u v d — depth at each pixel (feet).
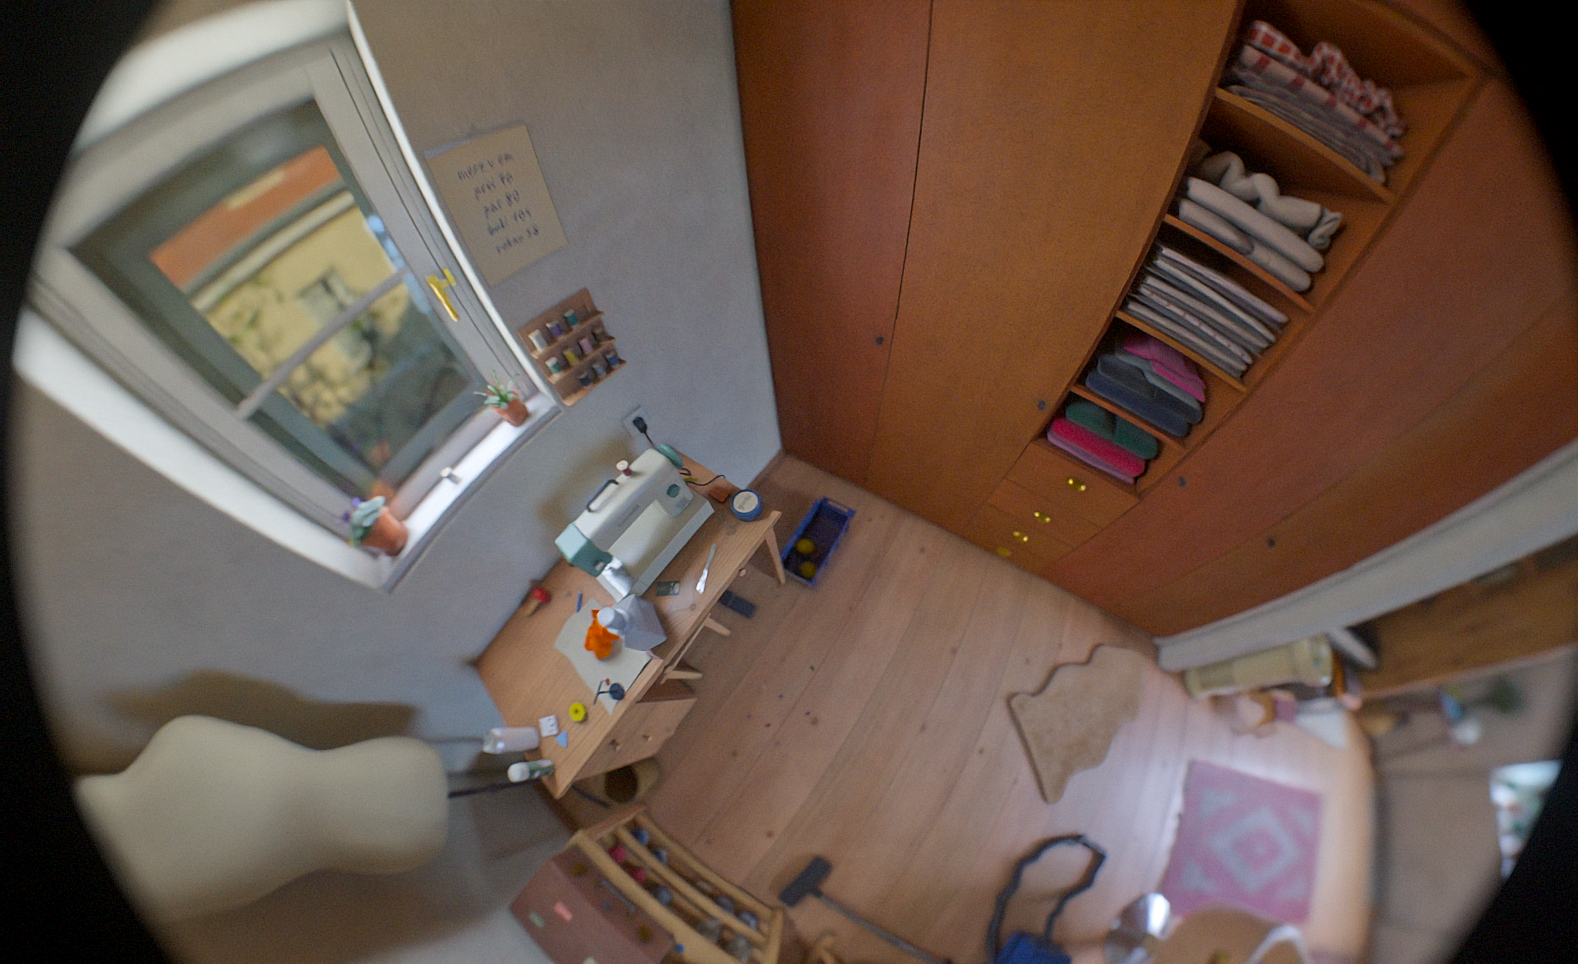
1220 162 0.796
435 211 0.993
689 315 3.249
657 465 2.603
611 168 1.722
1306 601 1.435
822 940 1.926
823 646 4.658
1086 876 1.932
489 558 2.216
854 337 3.773
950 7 0.901
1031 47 0.899
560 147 1.327
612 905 1.344
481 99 0.735
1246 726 2.382
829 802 3.272
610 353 2.569
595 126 1.408
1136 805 2.396
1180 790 2.255
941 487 4.815
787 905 2.267
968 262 2.413
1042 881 2.083
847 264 3.093
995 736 3.625
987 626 4.668
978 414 3.527
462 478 1.923
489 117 0.845
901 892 2.361
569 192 1.588
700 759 3.621
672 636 2.576
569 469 2.764
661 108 1.672
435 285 1.294
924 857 2.662
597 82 1.183
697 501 3.132
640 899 1.550
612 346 2.611
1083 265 1.835
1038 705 3.735
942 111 1.561
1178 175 0.960
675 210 2.415
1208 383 1.956
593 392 2.675
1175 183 1.009
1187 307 1.510
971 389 3.356
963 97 1.405
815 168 2.425
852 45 1.384
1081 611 4.599
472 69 0.573
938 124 1.656
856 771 3.531
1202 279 1.304
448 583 1.863
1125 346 2.287
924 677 4.289
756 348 4.558
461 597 2.004
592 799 2.864
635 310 2.659
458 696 2.039
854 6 1.108
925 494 5.163
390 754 0.922
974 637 4.584
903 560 5.459
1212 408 1.853
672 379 3.484
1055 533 3.991
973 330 2.862
